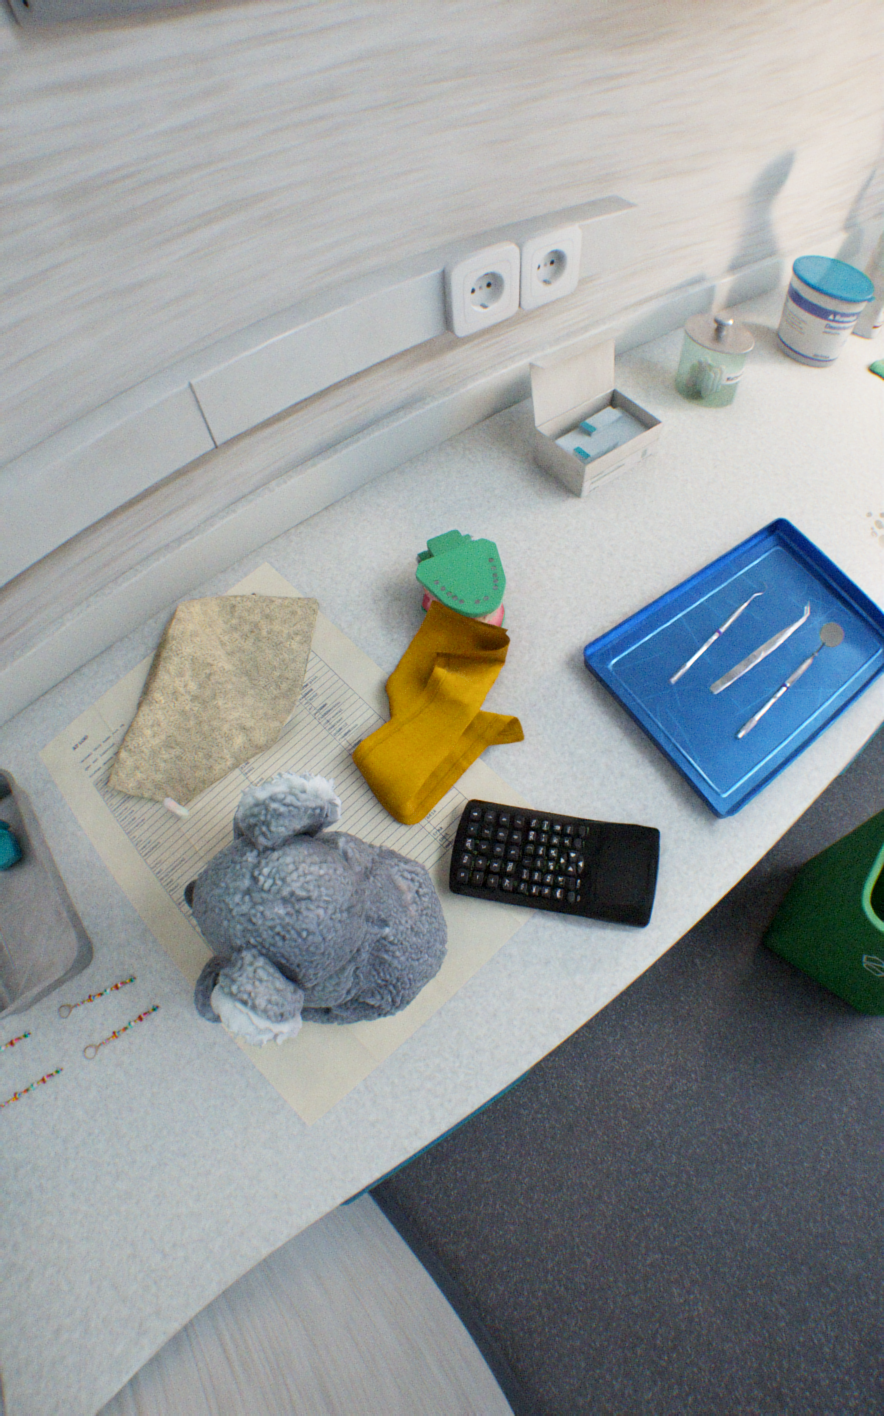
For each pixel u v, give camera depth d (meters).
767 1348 0.929
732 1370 0.918
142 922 0.482
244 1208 0.382
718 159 0.625
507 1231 1.035
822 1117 1.098
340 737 0.554
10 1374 0.343
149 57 0.298
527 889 0.477
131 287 0.385
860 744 0.536
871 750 1.473
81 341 0.390
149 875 0.500
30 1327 0.351
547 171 0.518
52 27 0.273
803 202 0.784
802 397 0.757
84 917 0.483
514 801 0.525
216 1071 0.429
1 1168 0.390
